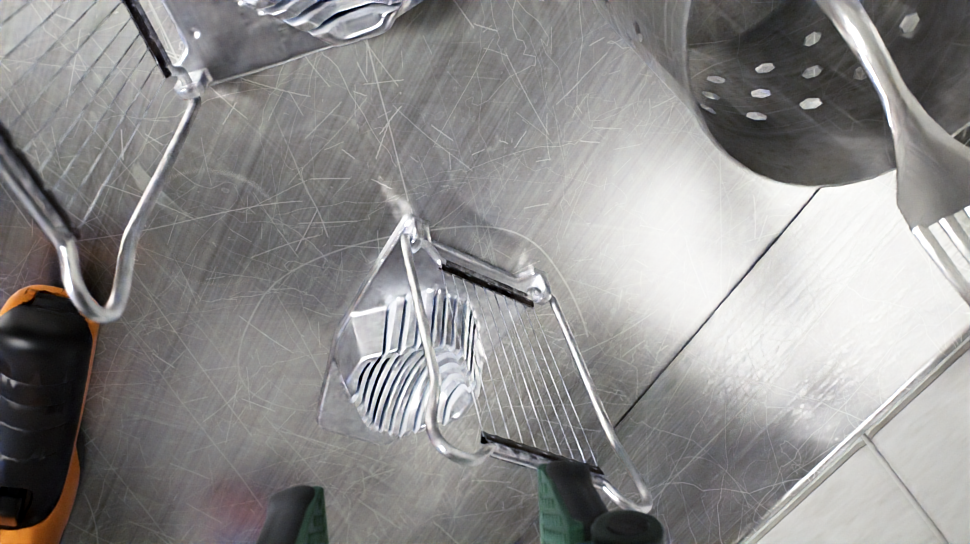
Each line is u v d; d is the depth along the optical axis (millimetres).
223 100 270
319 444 380
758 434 324
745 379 341
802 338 321
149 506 384
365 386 338
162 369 335
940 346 267
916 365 272
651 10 197
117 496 376
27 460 293
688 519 343
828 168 211
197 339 329
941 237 280
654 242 342
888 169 207
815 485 300
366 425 338
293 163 289
